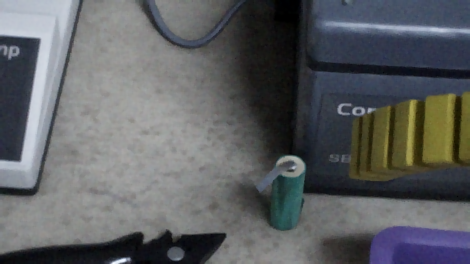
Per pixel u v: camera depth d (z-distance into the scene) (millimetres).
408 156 404
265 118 658
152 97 664
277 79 674
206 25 697
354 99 558
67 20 661
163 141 647
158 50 685
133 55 682
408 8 525
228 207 623
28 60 616
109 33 691
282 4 679
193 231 614
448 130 391
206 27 696
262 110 661
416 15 523
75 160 638
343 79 547
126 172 634
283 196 589
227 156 642
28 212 618
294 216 606
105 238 610
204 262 599
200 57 683
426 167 406
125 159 639
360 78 546
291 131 639
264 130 653
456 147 393
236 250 608
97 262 588
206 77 674
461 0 529
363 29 520
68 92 665
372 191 620
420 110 408
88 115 656
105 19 698
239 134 651
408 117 406
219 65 679
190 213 620
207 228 615
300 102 572
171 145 645
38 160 616
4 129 605
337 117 570
